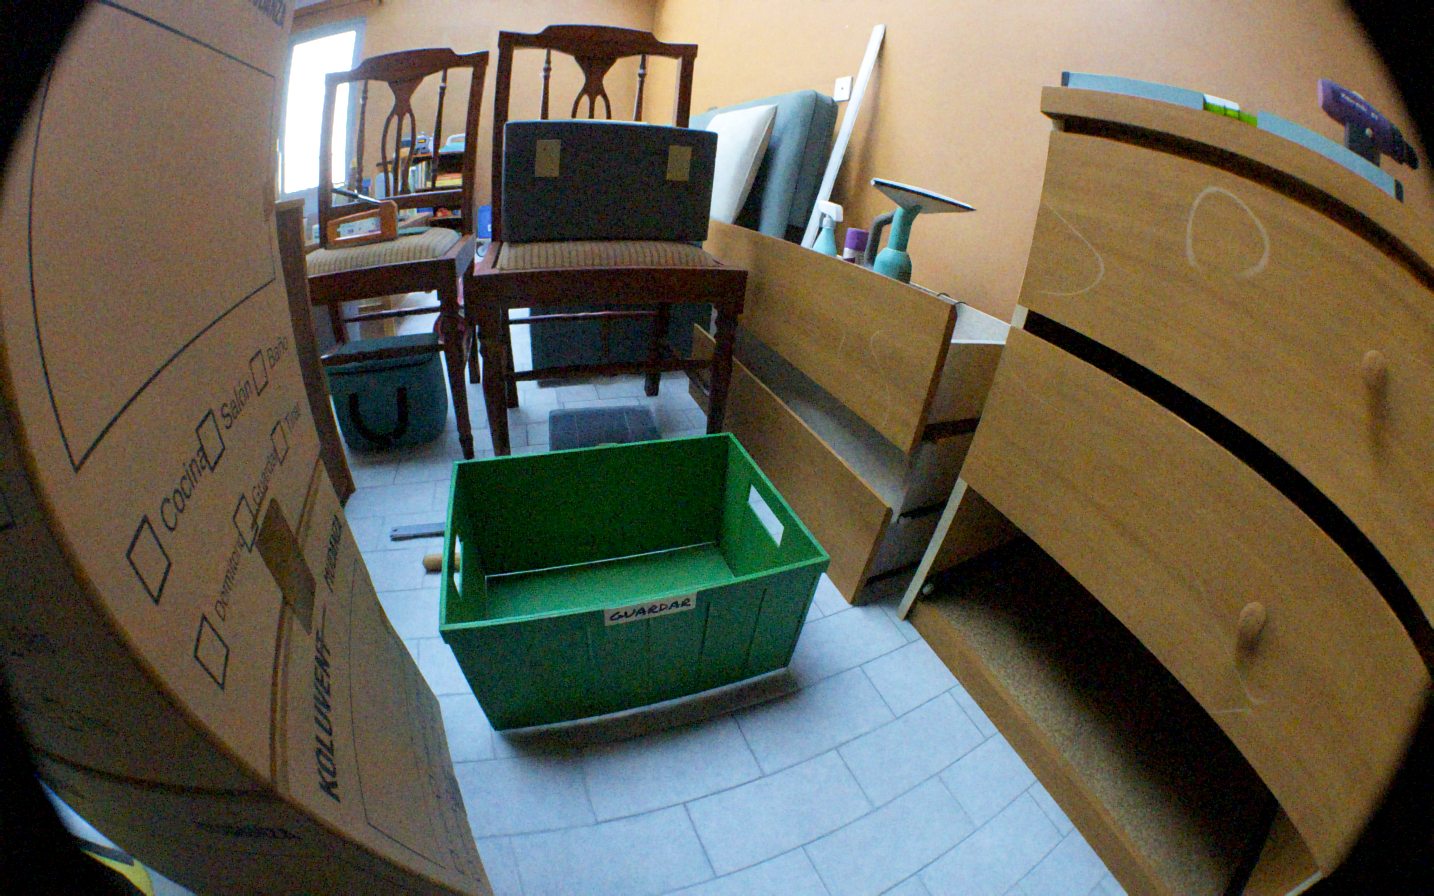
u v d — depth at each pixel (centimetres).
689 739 50.2
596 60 85.8
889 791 44.3
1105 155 30.2
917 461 62.7
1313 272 13.3
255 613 13.9
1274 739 13.2
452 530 47.6
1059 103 32.6
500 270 64.6
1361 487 10.1
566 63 292.5
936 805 42.0
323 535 26.4
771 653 56.6
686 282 75.1
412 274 72.0
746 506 67.9
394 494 81.1
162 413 9.1
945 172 97.2
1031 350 43.8
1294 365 16.8
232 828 8.2
